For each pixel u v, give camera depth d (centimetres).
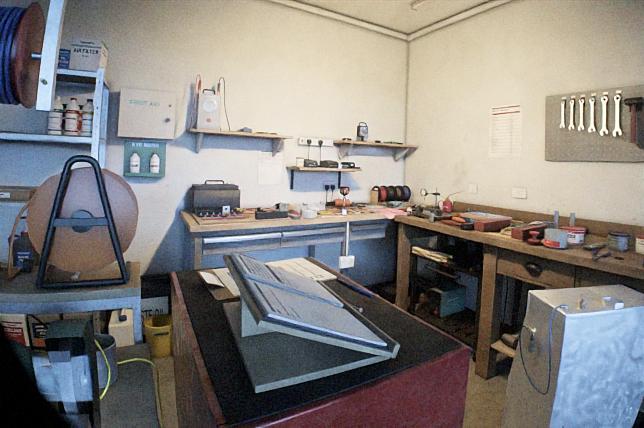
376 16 319.1
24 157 193.4
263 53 281.3
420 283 337.7
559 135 226.8
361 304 75.3
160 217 240.4
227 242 207.5
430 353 55.4
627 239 159.0
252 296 49.8
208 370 47.4
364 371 49.9
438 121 326.3
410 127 359.7
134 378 68.3
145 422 55.4
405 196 347.2
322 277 91.2
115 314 200.2
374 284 344.5
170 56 242.9
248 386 44.6
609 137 199.0
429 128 336.1
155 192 238.6
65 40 205.2
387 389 47.9
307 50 302.9
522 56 254.1
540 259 173.6
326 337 46.6
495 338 197.9
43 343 165.8
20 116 191.6
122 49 225.2
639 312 106.3
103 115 218.7
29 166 195.1
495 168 271.8
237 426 37.0
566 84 225.1
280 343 54.9
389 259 355.3
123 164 227.1
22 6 187.8
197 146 246.9
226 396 41.9
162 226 241.1
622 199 192.7
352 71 328.8
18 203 161.7
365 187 338.1
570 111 220.7
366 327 58.3
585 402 104.5
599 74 206.3
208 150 258.7
